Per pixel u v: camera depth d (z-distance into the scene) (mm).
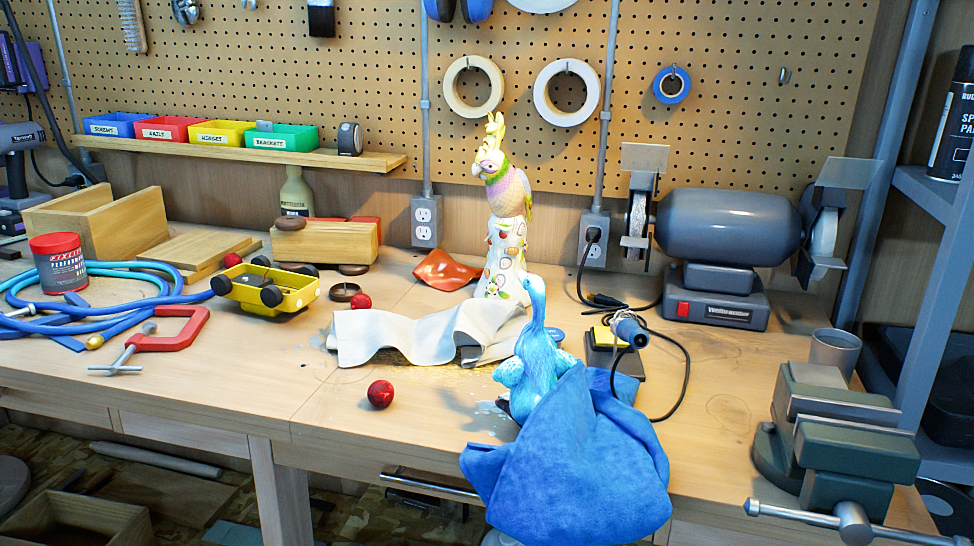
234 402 854
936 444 931
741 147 1138
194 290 1179
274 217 1475
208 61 1344
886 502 597
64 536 1561
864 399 662
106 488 1707
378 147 1316
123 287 1185
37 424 1969
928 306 831
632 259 1112
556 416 730
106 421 1033
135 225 1321
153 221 1376
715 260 1075
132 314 1057
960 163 964
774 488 722
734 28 1073
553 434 718
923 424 960
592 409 777
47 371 915
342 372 929
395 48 1232
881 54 1056
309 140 1297
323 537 1591
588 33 1134
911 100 1037
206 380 902
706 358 988
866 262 1145
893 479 593
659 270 1287
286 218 1250
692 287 1097
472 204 1338
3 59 1371
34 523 1516
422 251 1390
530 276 765
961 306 1166
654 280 1268
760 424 833
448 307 1135
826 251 995
